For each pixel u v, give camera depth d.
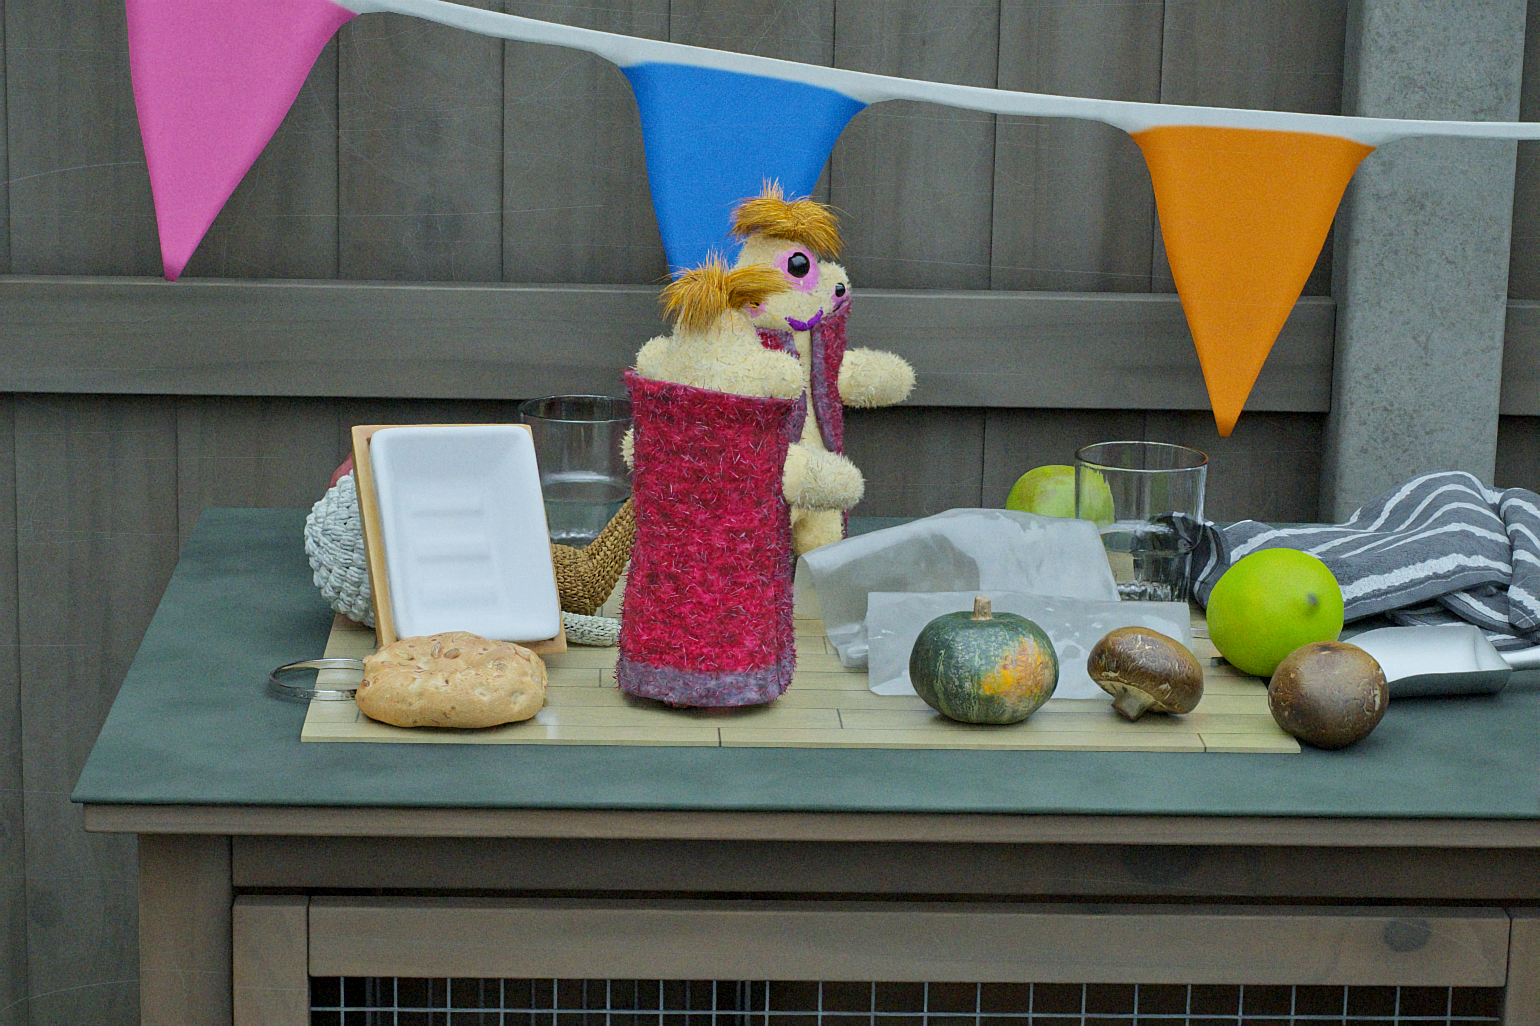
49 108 2.306
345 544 1.951
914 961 1.787
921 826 1.740
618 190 2.332
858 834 1.740
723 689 1.840
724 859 1.793
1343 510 2.345
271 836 1.782
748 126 2.219
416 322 2.323
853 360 2.079
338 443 2.363
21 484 2.360
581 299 2.324
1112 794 1.755
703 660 1.838
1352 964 1.796
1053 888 1.802
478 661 1.851
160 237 2.221
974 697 1.826
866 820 1.738
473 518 1.945
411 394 2.334
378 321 2.322
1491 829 1.751
